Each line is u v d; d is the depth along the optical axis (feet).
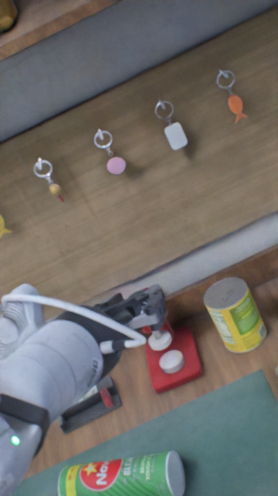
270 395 4.258
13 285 4.677
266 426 4.110
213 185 4.593
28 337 2.588
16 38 3.482
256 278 4.954
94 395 4.708
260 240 4.899
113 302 3.074
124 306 2.832
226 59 4.244
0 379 2.305
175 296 4.913
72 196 4.468
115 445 4.433
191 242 4.752
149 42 4.184
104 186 4.474
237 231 4.838
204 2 4.135
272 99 4.401
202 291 4.929
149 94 4.261
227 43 4.203
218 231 4.748
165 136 4.393
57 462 4.523
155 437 4.359
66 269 4.689
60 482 4.085
